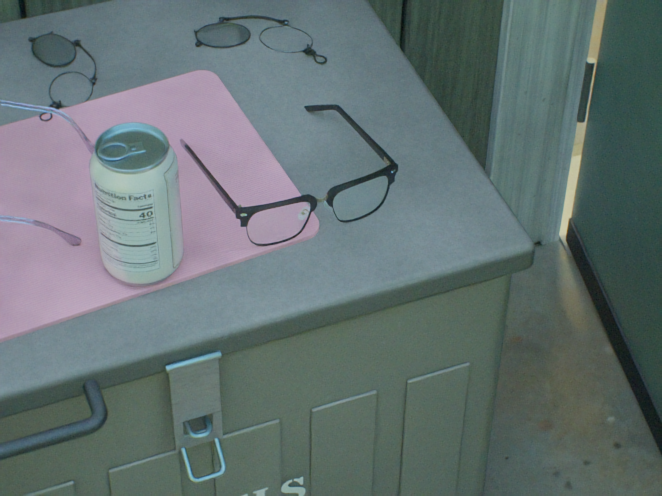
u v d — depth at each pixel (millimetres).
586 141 1913
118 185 1153
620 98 1777
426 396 1370
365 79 1429
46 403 1183
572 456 1799
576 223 1994
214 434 1276
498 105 1832
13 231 1275
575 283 1996
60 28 1475
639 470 1787
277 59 1448
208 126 1373
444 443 1428
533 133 1882
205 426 1288
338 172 1339
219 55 1451
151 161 1159
